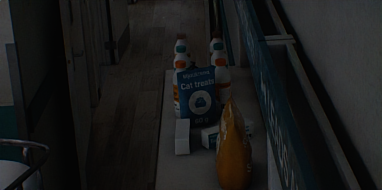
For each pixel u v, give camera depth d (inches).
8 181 113.82
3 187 112.22
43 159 115.84
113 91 286.96
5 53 157.81
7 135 163.90
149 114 261.64
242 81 100.85
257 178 73.17
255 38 64.49
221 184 71.13
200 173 74.97
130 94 282.56
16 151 165.16
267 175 73.66
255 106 91.71
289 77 59.28
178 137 79.43
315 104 47.23
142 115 261.13
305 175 37.92
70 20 192.45
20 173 116.57
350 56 41.57
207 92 86.01
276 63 61.00
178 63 87.76
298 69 54.04
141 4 426.24
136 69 311.51
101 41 315.53
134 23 385.50
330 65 48.20
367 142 38.46
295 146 41.35
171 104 94.10
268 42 61.08
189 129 81.66
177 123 83.19
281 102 47.92
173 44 343.99
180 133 80.43
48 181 182.57
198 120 86.29
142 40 353.63
